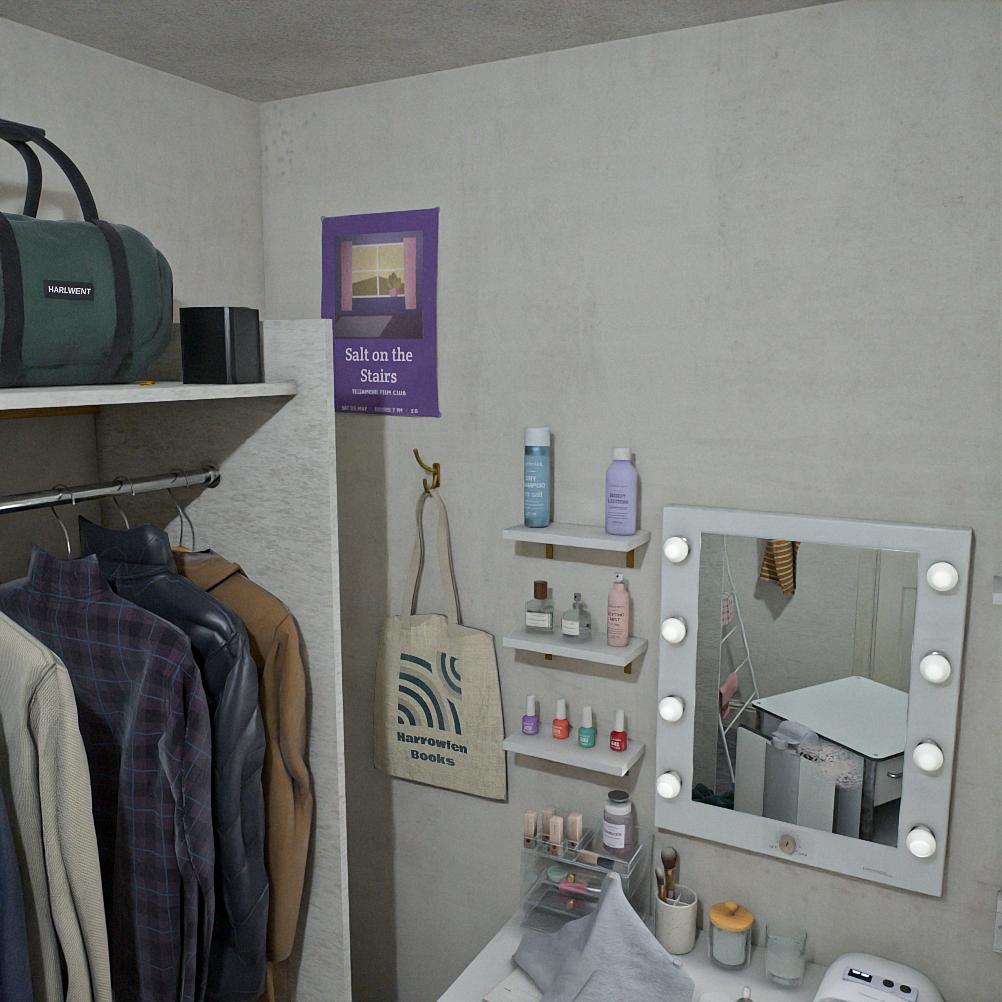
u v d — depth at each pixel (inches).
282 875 58.36
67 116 63.49
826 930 64.77
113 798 55.31
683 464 65.31
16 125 48.76
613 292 66.12
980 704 57.97
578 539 64.66
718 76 60.58
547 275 68.43
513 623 73.92
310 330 56.40
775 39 58.57
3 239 45.27
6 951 42.07
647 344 65.41
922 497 58.02
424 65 69.10
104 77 65.82
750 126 60.03
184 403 62.50
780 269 60.34
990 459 55.87
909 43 54.96
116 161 67.25
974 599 57.34
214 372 54.44
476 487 73.89
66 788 42.93
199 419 62.01
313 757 61.09
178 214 72.66
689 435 64.82
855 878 63.28
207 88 74.26
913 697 58.20
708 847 68.30
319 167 77.16
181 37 62.83
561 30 61.68
